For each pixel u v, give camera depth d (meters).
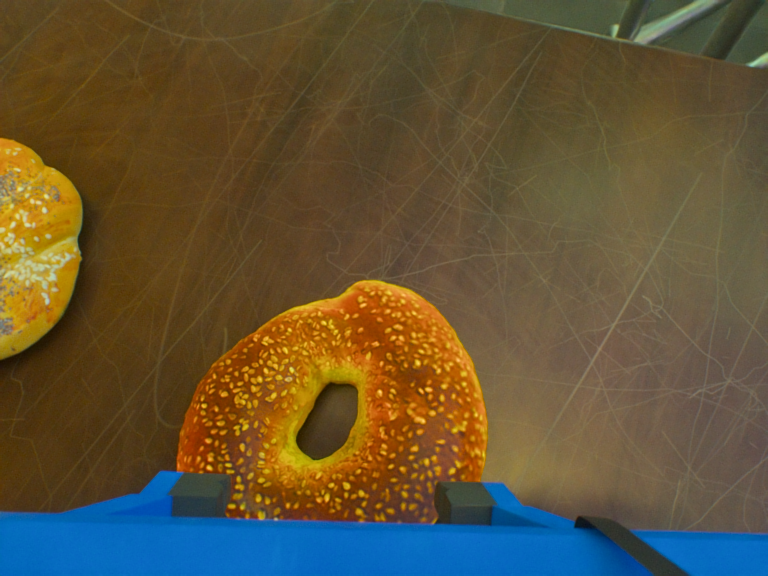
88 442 0.218
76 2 0.281
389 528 0.081
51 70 0.270
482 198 0.234
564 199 0.232
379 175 0.241
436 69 0.254
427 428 0.184
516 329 0.218
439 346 0.195
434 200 0.236
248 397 0.191
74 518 0.079
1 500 0.214
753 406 0.203
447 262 0.228
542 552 0.076
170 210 0.244
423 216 0.234
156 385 0.222
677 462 0.200
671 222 0.225
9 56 0.275
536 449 0.205
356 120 0.250
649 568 0.064
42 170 0.236
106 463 0.215
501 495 0.124
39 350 0.230
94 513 0.100
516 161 0.238
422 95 0.251
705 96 0.240
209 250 0.237
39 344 0.231
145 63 0.267
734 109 0.237
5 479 0.216
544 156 0.238
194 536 0.075
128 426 0.218
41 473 0.216
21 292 0.216
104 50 0.271
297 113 0.253
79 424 0.220
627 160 0.234
